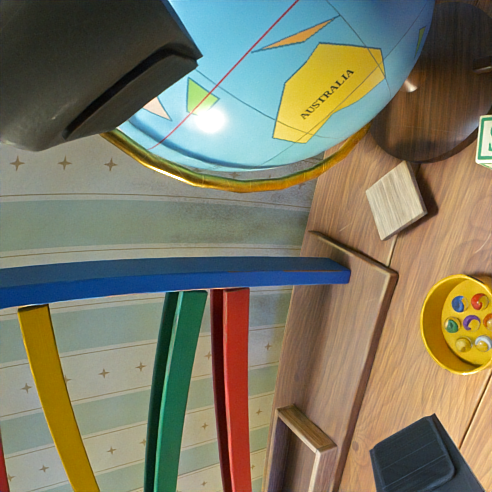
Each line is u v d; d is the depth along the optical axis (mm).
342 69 188
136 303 402
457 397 421
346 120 231
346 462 544
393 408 476
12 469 346
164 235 391
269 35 153
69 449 291
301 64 173
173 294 341
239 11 138
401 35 197
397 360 460
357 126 254
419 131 363
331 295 482
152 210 366
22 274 220
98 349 388
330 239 482
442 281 368
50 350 247
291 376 558
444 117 346
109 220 336
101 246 342
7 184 238
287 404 576
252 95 177
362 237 460
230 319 371
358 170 447
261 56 160
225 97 173
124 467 480
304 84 184
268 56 161
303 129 216
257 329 555
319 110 207
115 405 434
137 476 503
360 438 519
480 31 312
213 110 178
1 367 302
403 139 379
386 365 471
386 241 440
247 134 202
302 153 248
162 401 356
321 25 160
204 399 540
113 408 433
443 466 88
